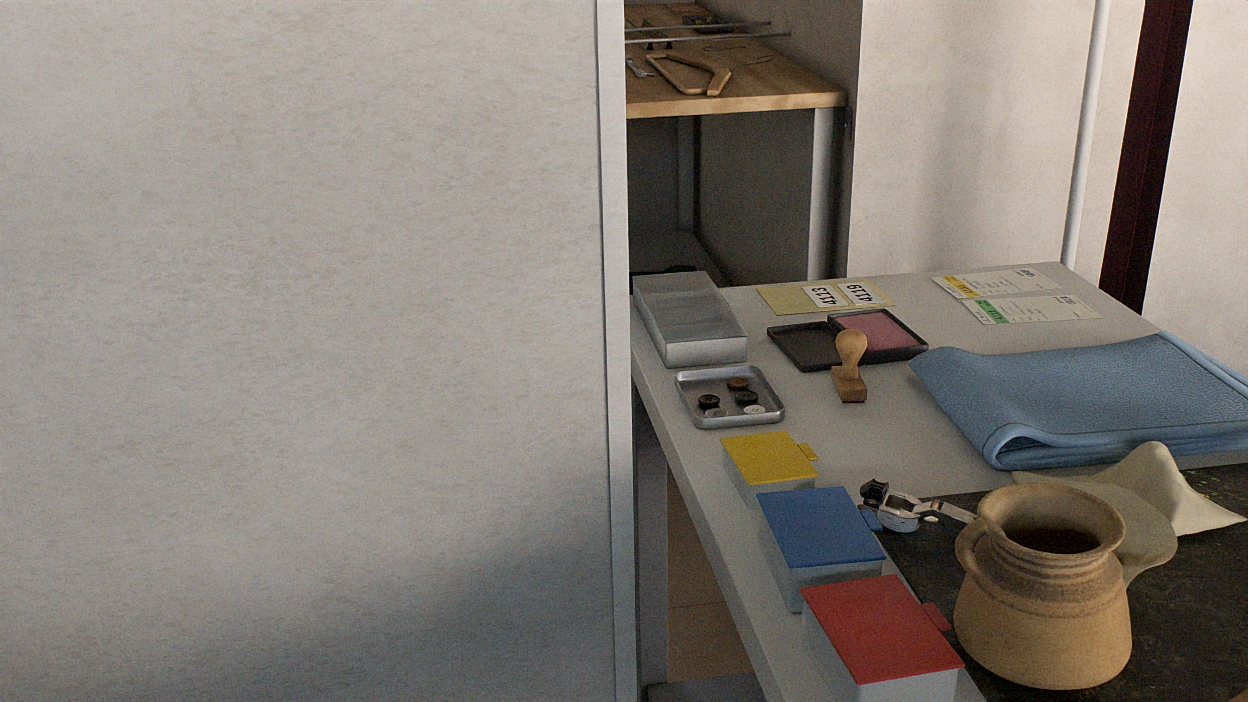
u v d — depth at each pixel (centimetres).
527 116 80.0
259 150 77.9
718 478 103.9
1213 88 236.2
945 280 147.3
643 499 150.2
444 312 84.5
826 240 242.9
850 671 73.4
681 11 326.9
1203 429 105.5
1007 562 75.8
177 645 91.6
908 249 239.0
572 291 85.5
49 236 77.8
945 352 118.3
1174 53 198.1
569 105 80.2
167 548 88.2
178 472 86.0
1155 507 93.5
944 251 240.5
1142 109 202.9
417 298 83.8
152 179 77.5
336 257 81.6
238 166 78.1
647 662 160.5
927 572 89.8
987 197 237.4
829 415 114.6
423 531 91.3
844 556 84.9
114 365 82.0
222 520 88.1
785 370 124.2
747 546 94.0
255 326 82.6
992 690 77.5
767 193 291.4
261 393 84.6
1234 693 76.7
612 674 99.7
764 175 292.7
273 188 79.0
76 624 89.5
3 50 73.0
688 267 331.5
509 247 83.4
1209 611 84.7
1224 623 83.4
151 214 78.4
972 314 137.3
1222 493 99.4
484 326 85.4
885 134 228.5
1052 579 74.0
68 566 87.4
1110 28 227.6
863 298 142.1
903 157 231.0
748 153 305.9
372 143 79.0
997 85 228.3
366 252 81.8
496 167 81.0
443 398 87.1
